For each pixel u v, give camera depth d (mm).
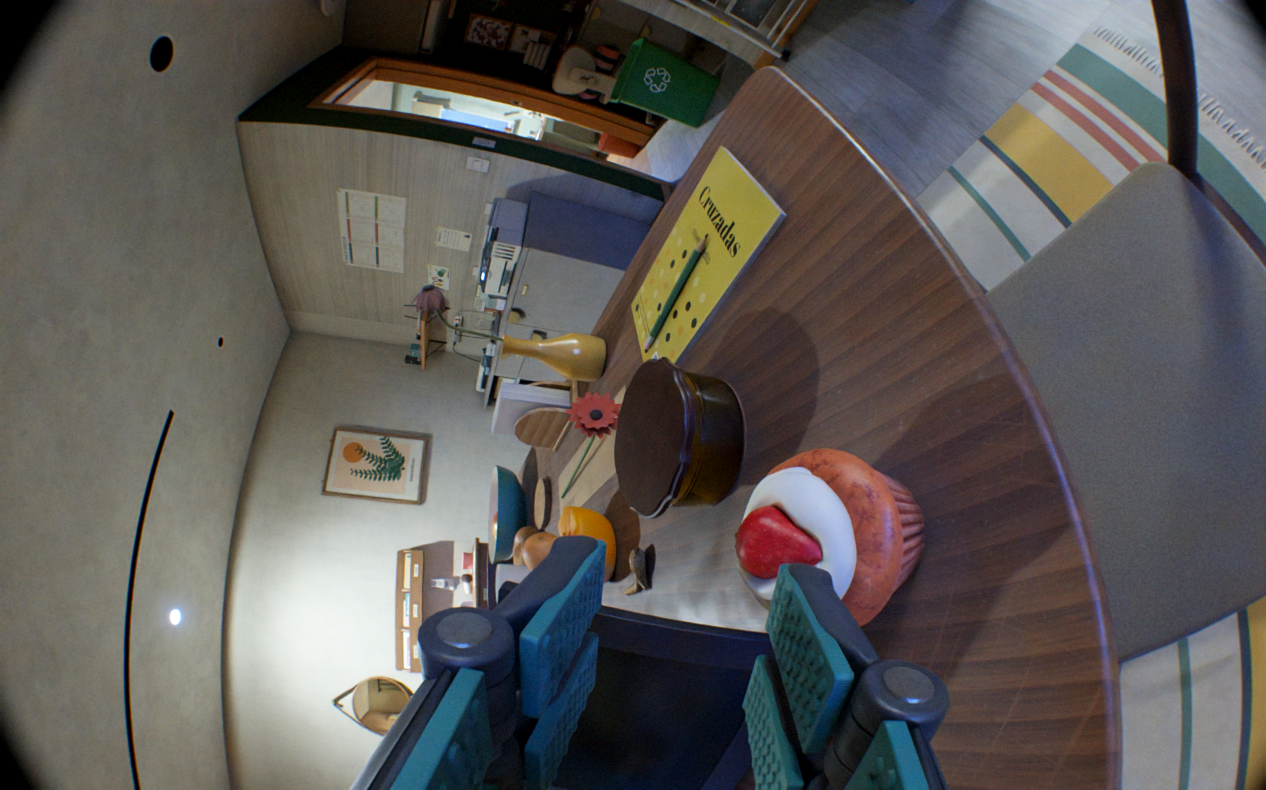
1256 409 87
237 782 999
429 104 3247
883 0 828
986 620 111
